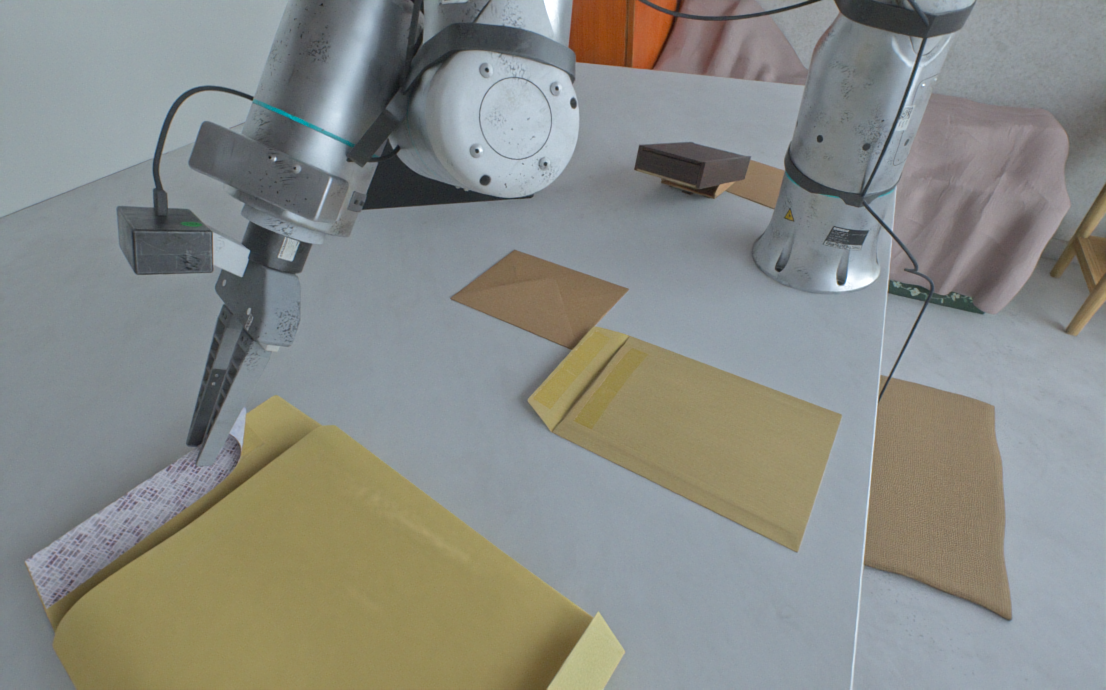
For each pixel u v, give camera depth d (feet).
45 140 3.010
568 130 1.180
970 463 4.266
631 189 2.969
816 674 1.175
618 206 2.825
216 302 2.281
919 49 1.627
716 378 1.845
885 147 1.816
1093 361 5.121
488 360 1.962
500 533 1.447
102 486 1.597
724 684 1.166
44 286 2.410
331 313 2.201
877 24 1.644
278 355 2.015
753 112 3.829
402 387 1.871
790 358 1.925
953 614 3.451
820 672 1.178
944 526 3.882
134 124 3.366
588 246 2.534
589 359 1.924
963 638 3.344
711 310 2.144
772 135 3.497
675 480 1.550
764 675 1.177
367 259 2.503
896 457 4.344
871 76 1.740
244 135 1.304
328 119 1.310
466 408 1.789
